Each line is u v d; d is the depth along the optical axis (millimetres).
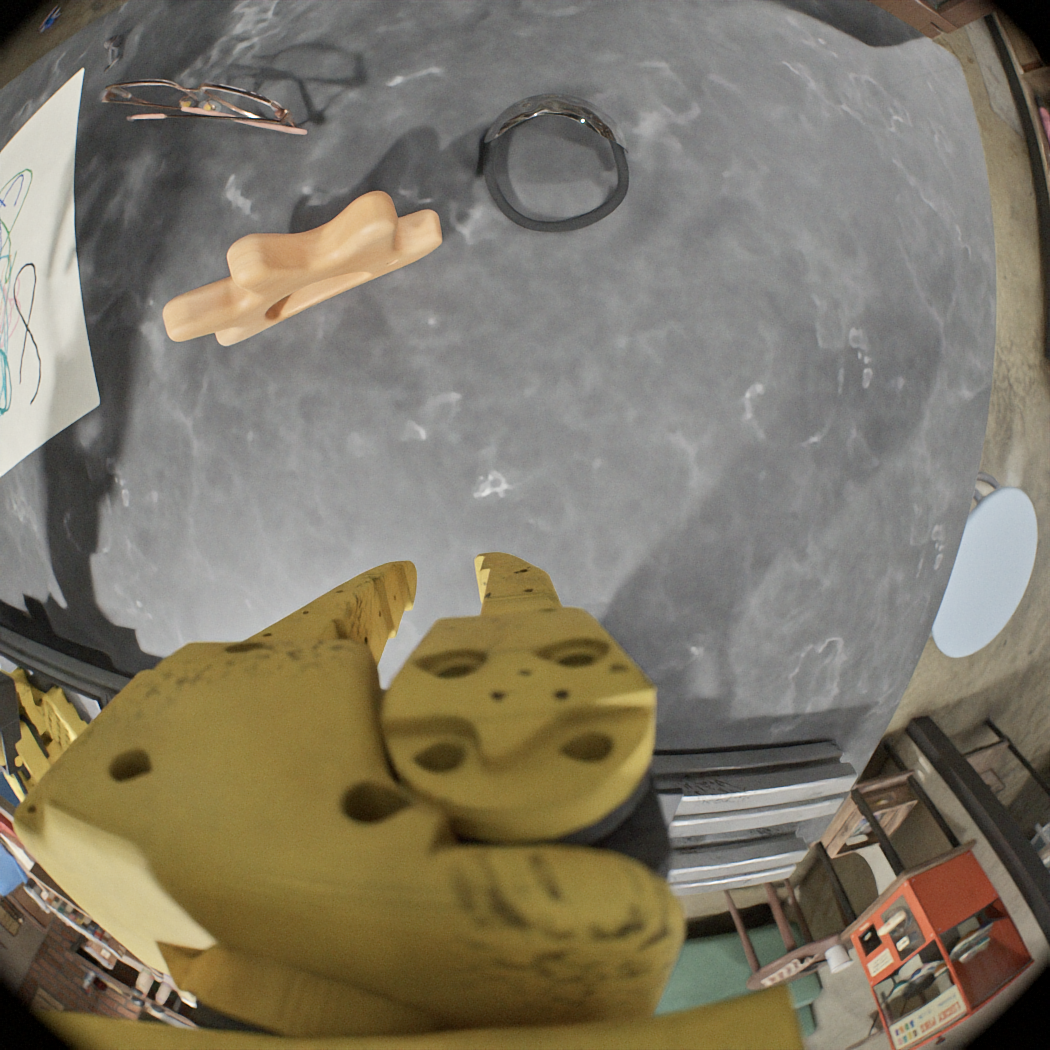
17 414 222
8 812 511
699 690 271
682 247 201
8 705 184
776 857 275
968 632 623
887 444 225
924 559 246
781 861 277
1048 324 821
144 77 157
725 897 1466
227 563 251
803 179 185
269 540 246
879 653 266
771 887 1228
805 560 246
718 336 213
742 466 231
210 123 176
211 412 226
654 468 232
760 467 231
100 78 150
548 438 229
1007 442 956
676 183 191
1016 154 655
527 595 85
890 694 277
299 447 231
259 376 220
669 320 212
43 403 221
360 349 217
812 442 227
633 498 237
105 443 230
